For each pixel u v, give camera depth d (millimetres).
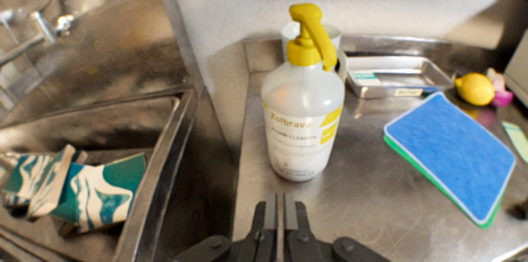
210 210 535
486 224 183
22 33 315
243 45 477
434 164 263
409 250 196
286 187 282
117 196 470
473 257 165
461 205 211
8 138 648
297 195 271
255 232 81
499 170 226
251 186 289
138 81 467
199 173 481
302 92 179
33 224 470
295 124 194
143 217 265
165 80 468
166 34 376
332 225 236
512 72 328
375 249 206
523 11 264
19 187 496
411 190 248
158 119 542
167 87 484
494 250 158
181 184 384
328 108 182
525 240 144
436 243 192
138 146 647
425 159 272
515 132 269
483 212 194
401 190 251
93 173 493
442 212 216
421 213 223
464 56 407
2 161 750
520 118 293
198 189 467
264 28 442
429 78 416
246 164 317
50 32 291
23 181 515
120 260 221
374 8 383
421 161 271
